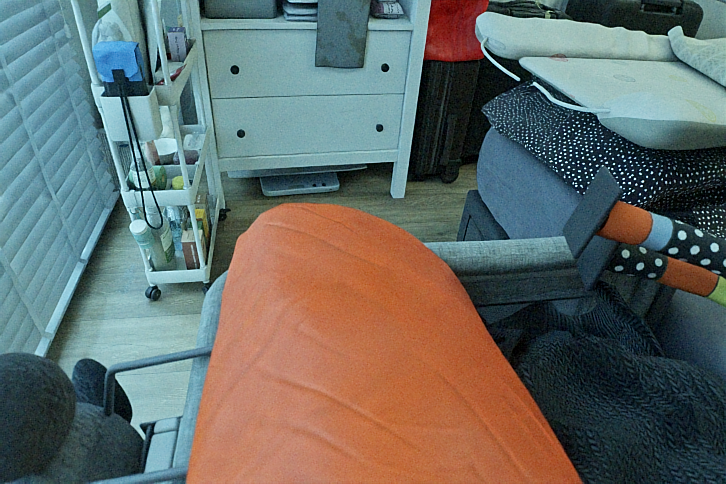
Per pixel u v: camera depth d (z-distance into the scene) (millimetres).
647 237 384
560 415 334
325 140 1573
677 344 568
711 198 752
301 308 274
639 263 435
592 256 458
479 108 1829
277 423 218
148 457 327
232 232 1542
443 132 1726
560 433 309
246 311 300
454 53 1555
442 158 1786
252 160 1545
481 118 1859
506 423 241
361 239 357
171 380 1069
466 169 2013
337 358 241
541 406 342
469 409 234
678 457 312
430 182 1899
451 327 299
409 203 1758
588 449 299
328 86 1457
